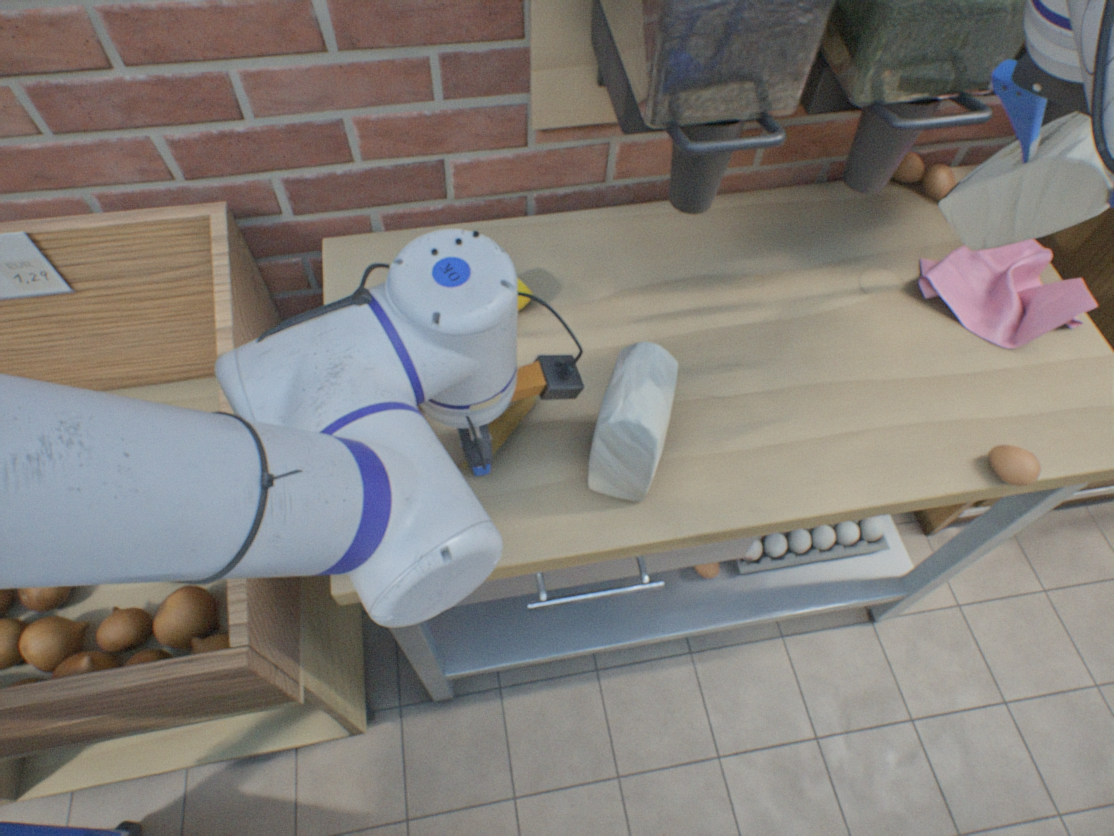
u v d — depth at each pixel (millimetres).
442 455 515
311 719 1352
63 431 289
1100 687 1522
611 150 1019
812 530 1427
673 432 882
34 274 969
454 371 577
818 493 845
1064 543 1684
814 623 1574
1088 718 1490
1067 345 964
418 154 965
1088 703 1505
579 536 810
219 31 792
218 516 344
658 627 1361
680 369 931
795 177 1122
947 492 850
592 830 1365
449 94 902
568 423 885
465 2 811
